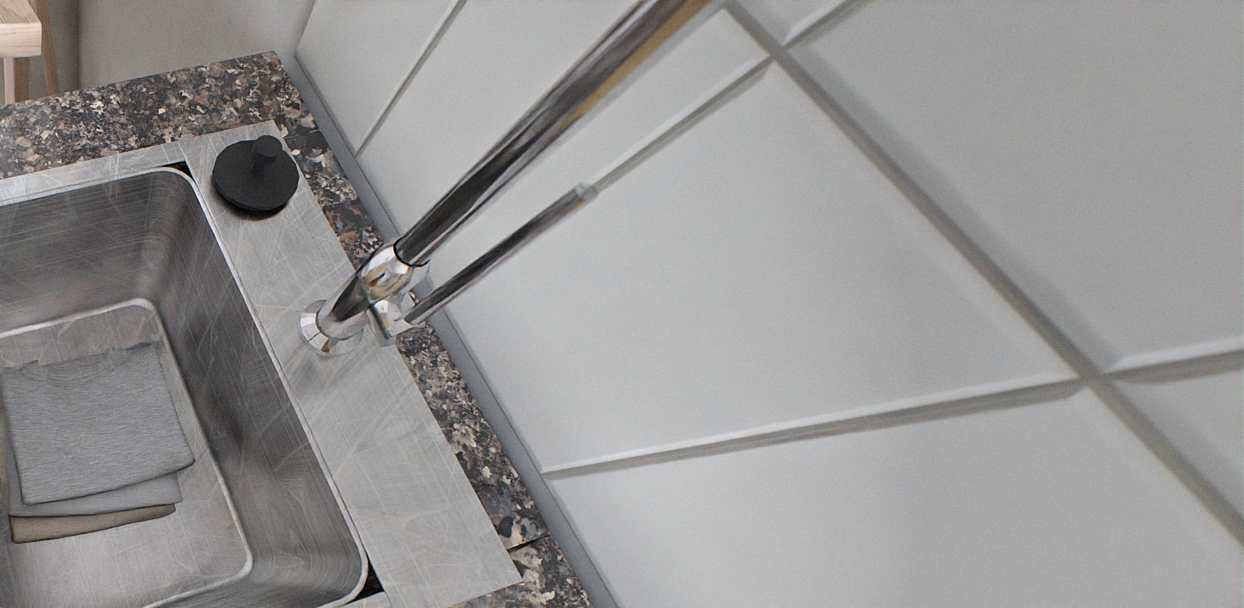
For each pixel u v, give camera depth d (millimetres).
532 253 235
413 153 281
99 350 463
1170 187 105
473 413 275
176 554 409
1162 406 112
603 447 229
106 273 419
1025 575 135
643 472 217
